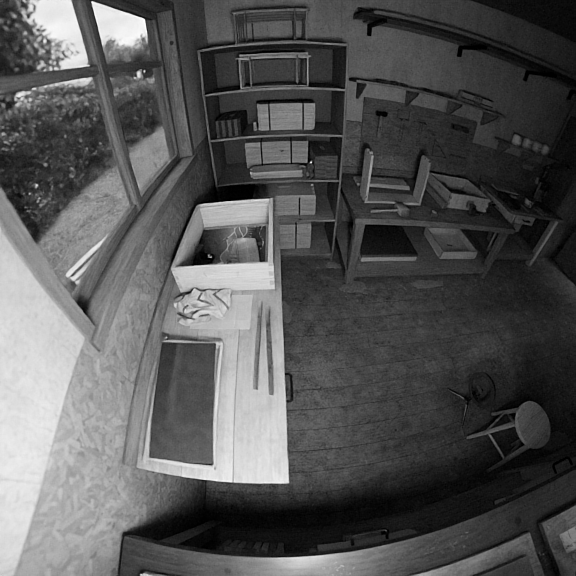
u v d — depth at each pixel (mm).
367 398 1593
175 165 1308
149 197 1052
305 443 1411
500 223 1806
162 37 834
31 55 6119
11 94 6570
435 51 1334
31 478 262
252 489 1208
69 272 2354
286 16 1103
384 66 1509
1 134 2152
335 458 1332
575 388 1306
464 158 2043
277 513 1101
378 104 1761
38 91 5773
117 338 687
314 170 1864
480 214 1745
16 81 279
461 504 845
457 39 1096
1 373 263
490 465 1109
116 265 743
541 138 1698
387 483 1179
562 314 1867
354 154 2153
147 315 903
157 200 1021
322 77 1617
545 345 1655
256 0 1131
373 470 1252
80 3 359
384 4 1114
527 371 1524
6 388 267
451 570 337
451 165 2143
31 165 2903
